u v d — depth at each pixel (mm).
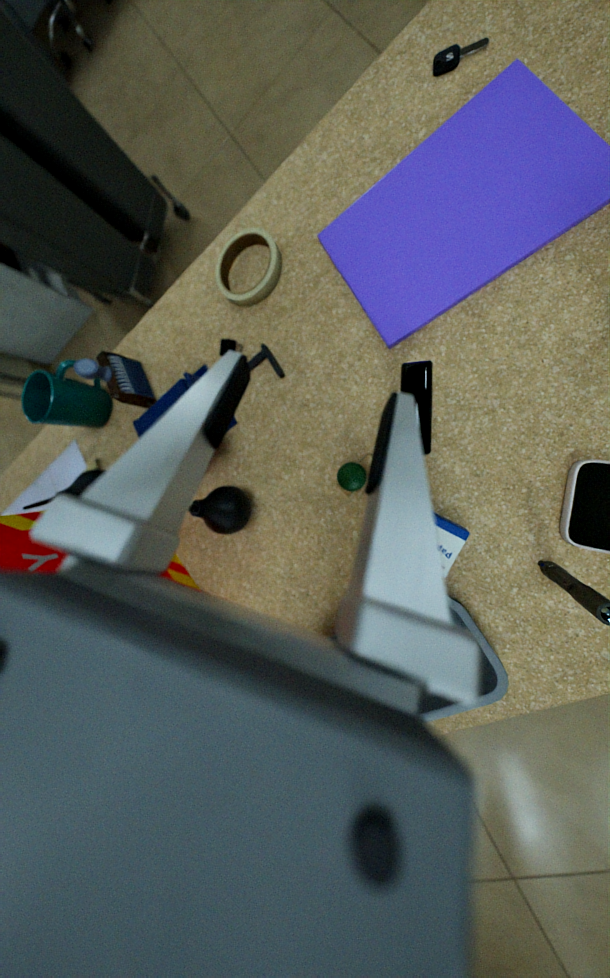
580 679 248
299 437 357
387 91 328
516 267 275
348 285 337
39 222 987
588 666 246
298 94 1247
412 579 65
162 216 1352
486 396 281
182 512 89
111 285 1315
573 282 258
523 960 862
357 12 1155
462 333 291
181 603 64
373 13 1129
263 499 373
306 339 357
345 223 332
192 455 85
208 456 96
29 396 441
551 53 270
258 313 385
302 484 353
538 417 265
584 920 812
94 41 1824
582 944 812
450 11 305
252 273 391
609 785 801
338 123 349
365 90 338
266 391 377
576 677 249
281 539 362
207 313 419
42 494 562
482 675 270
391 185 313
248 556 379
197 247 1441
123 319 1638
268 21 1318
